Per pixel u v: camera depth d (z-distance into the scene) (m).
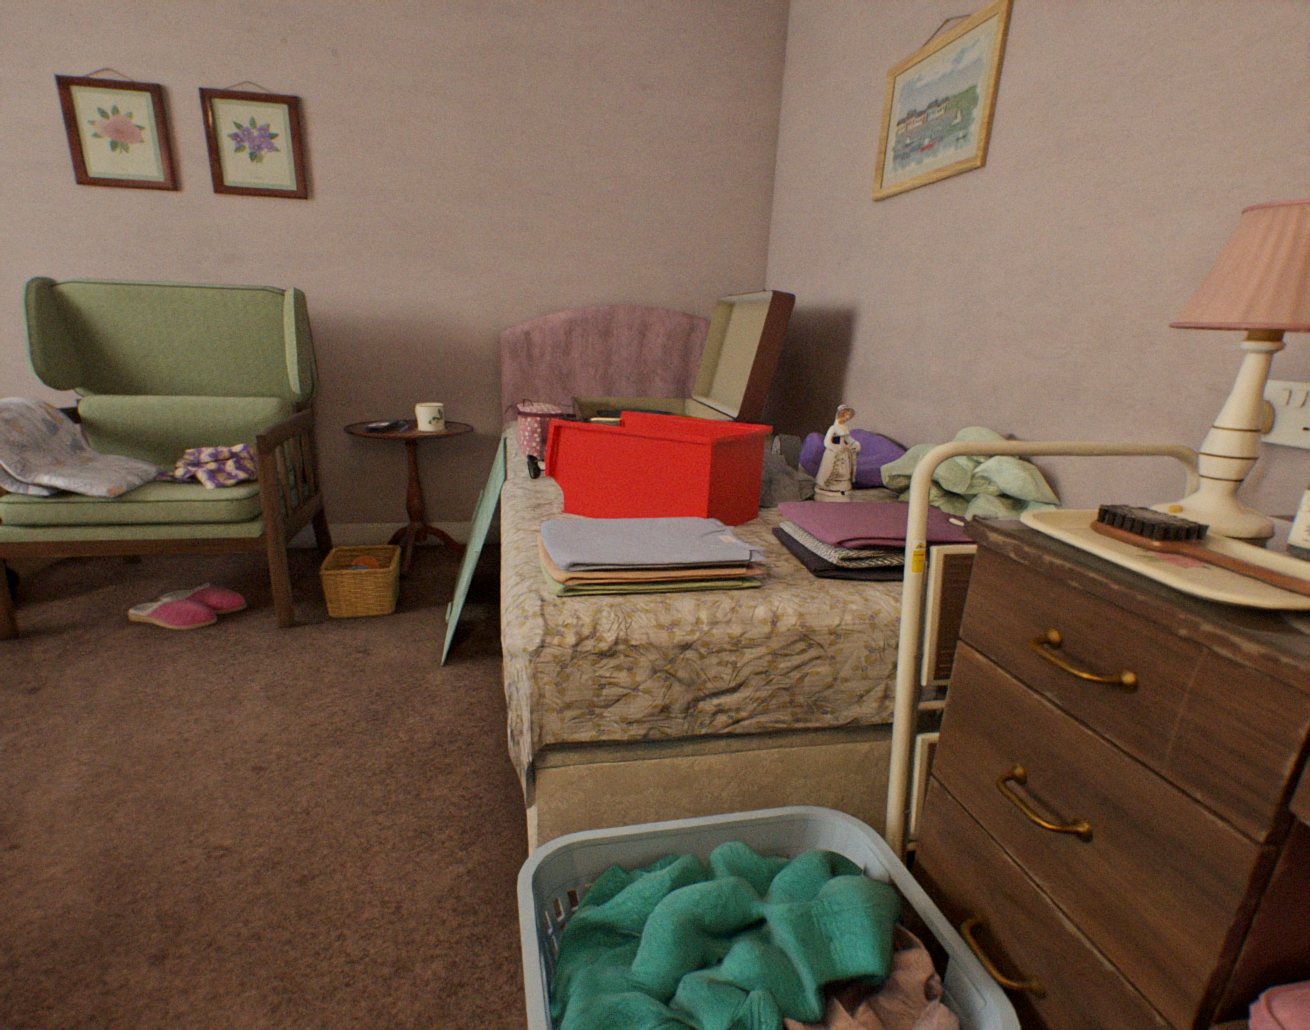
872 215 1.939
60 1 2.087
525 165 2.451
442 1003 0.925
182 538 1.897
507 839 1.223
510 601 0.967
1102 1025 0.625
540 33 2.334
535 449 1.864
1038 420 1.356
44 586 2.256
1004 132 1.427
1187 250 1.054
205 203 2.315
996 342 1.466
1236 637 0.490
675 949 0.739
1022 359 1.394
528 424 1.852
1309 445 0.869
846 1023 0.704
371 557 2.222
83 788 1.315
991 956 0.769
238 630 1.992
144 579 2.344
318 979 0.953
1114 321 1.182
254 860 1.156
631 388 2.694
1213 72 1.009
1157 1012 0.574
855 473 1.517
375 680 1.744
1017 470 1.303
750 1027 0.674
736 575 0.980
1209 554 0.620
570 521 1.111
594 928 0.815
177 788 1.324
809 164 2.322
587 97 2.419
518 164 2.446
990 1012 0.704
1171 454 0.968
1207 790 0.525
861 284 2.008
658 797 1.034
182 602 2.018
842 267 2.117
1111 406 1.193
